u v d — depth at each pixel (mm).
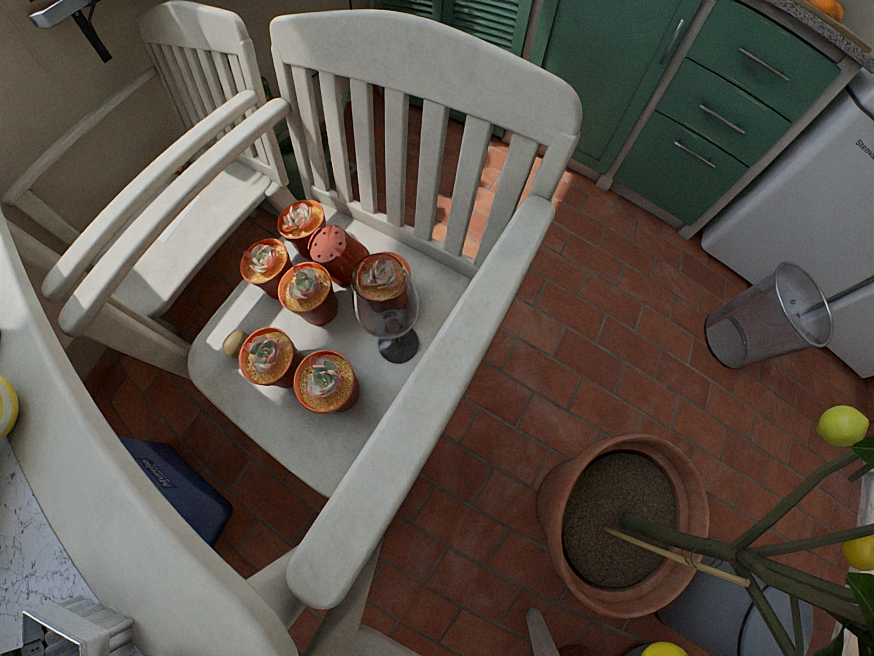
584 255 1125
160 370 918
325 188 606
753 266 1005
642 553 540
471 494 820
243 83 479
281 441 466
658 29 657
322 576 219
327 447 466
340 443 469
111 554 144
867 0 402
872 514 702
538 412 909
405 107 383
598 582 524
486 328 306
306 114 471
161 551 150
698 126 802
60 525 145
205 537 659
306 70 402
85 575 135
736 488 802
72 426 174
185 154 418
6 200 396
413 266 590
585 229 1172
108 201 679
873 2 392
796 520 739
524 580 728
